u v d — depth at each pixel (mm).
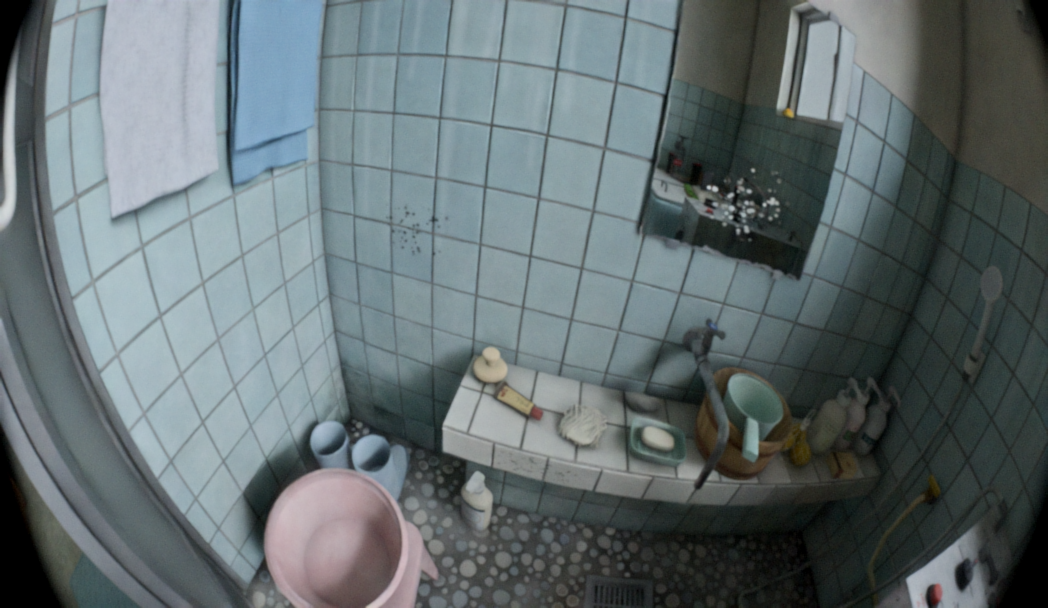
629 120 582
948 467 295
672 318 712
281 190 607
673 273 673
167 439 329
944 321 428
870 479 542
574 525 882
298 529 468
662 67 535
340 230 772
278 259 634
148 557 113
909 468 420
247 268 542
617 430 693
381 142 673
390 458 750
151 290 311
